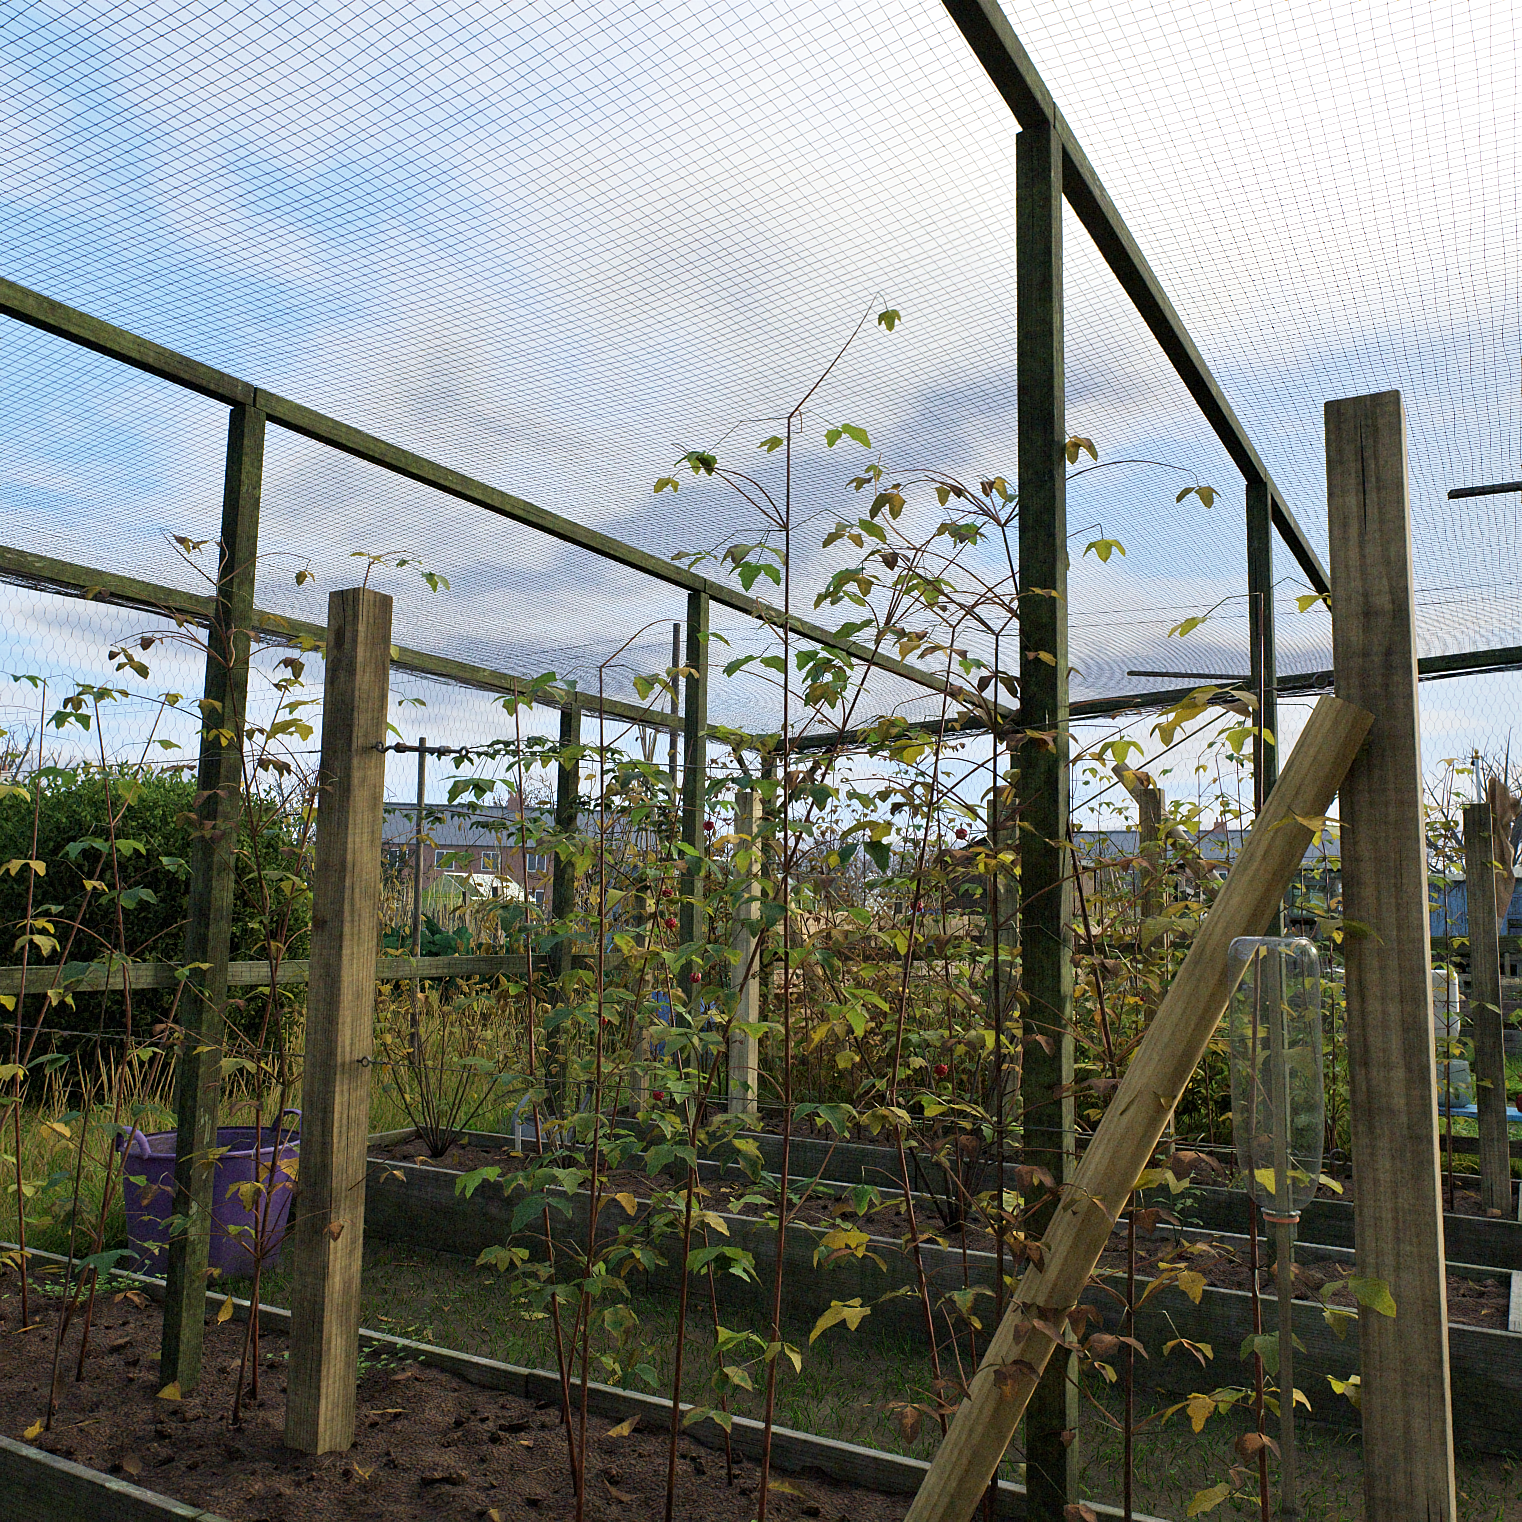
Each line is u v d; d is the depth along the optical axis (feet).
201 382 7.682
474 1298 10.497
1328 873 72.034
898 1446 7.695
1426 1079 4.222
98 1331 8.199
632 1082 17.735
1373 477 4.517
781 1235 5.358
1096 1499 7.034
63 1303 6.675
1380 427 4.525
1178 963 17.791
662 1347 9.339
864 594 6.058
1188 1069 4.429
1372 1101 4.293
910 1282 9.649
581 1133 5.552
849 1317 4.995
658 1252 6.002
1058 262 5.445
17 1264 9.812
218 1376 7.535
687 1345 9.439
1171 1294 8.730
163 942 18.495
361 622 6.984
